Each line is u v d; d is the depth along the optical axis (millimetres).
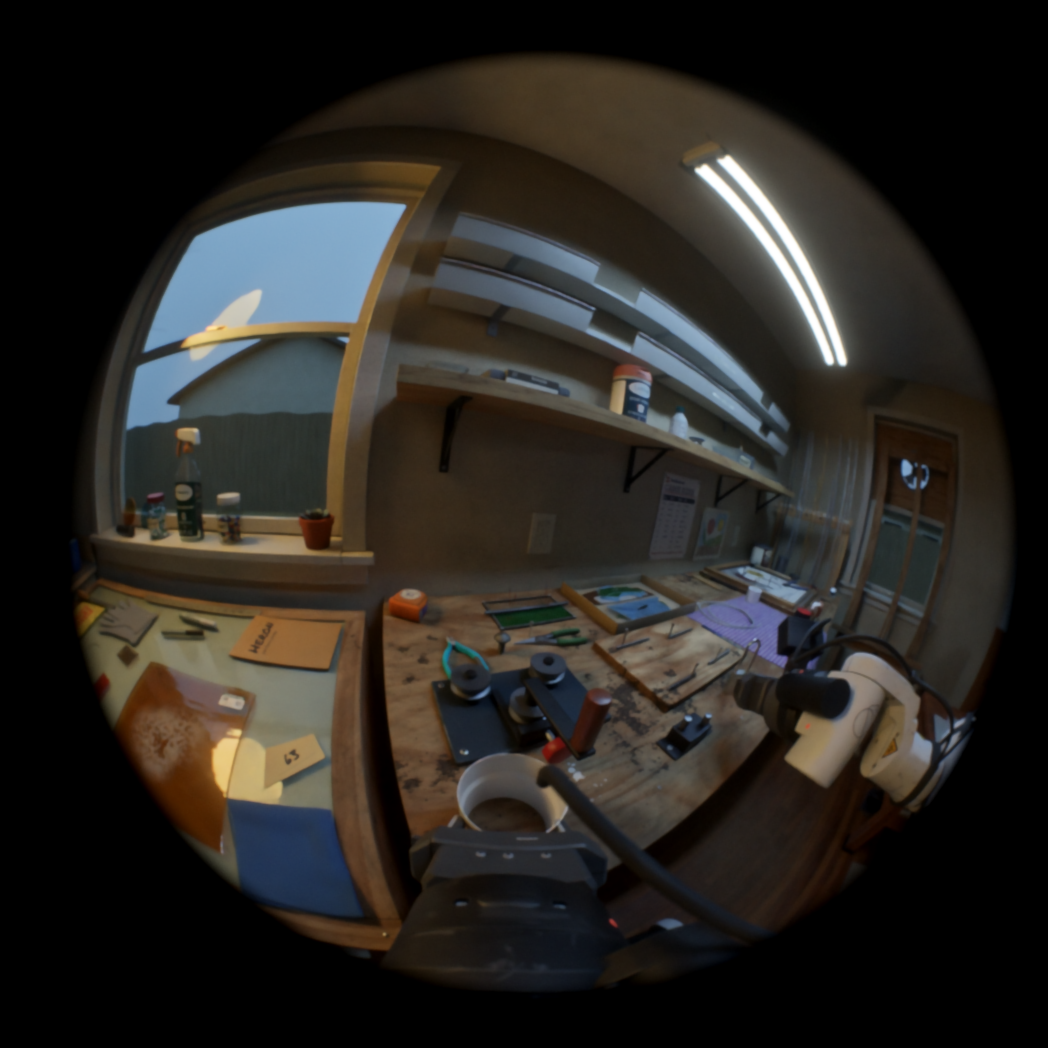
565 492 807
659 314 677
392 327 495
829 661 1103
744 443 1230
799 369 1487
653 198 576
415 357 541
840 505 1328
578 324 587
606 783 264
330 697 330
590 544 895
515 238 445
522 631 612
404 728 303
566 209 549
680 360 739
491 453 684
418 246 433
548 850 95
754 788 739
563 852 92
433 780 237
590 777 273
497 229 418
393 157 248
